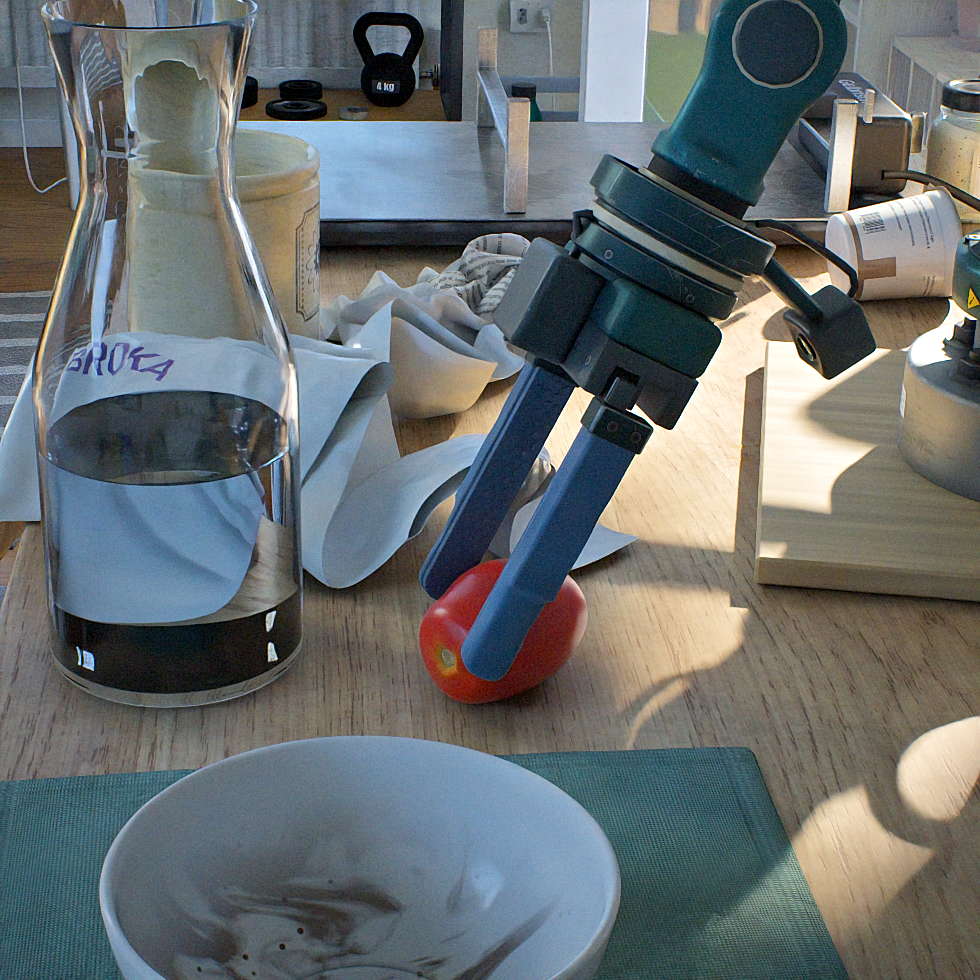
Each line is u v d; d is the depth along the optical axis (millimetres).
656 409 708
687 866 663
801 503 903
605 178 706
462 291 1110
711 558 882
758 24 686
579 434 704
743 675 786
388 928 601
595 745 736
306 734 738
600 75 2844
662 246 695
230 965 579
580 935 558
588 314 712
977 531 881
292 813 604
